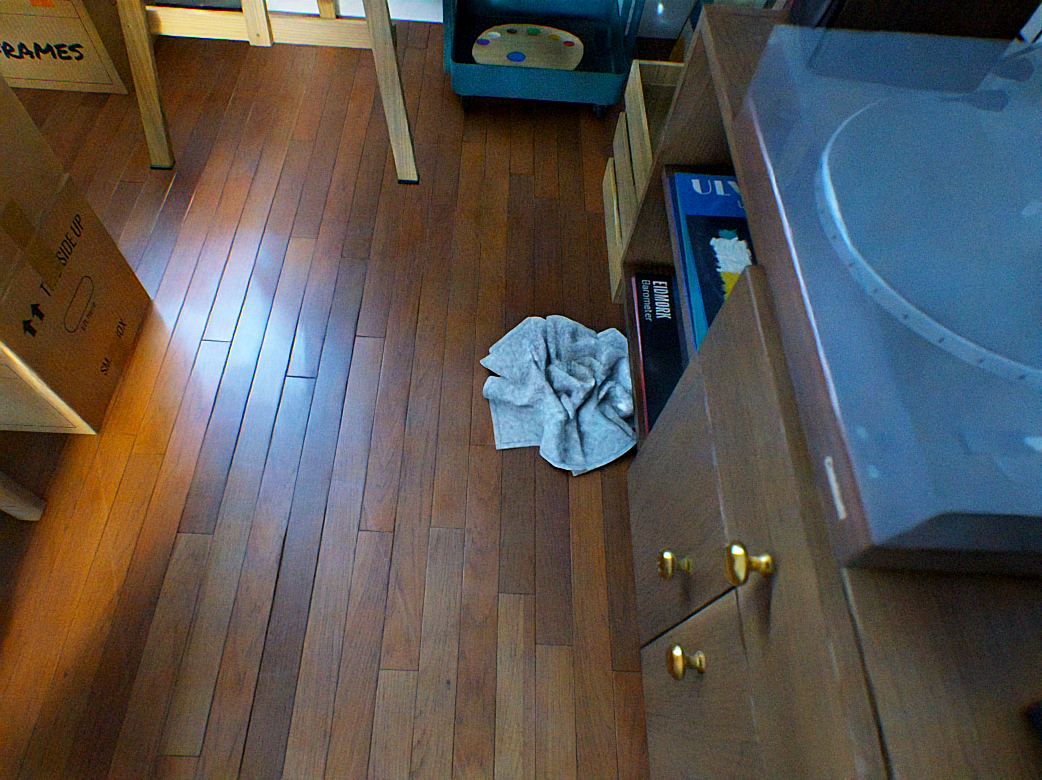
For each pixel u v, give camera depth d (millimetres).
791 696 435
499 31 1558
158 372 1151
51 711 875
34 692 885
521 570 1008
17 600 944
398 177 1417
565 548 1029
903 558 376
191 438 1089
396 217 1374
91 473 1048
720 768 546
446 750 877
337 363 1181
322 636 942
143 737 865
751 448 518
